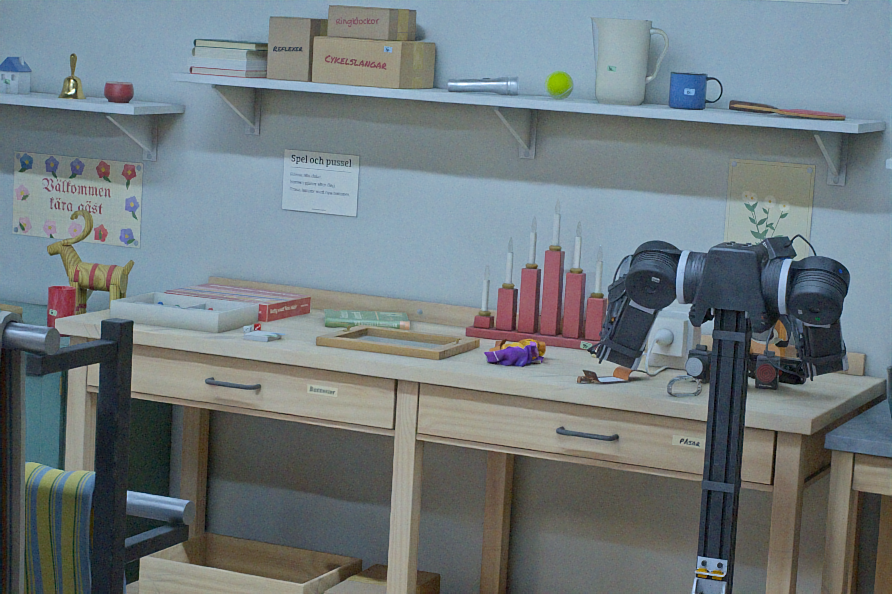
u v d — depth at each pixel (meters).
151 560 5.179
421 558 5.441
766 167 4.973
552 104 4.921
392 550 4.798
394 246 5.390
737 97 4.988
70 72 5.738
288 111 5.478
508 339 5.126
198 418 5.587
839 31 4.876
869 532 4.956
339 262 5.458
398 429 4.763
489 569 5.282
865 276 4.904
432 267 5.352
